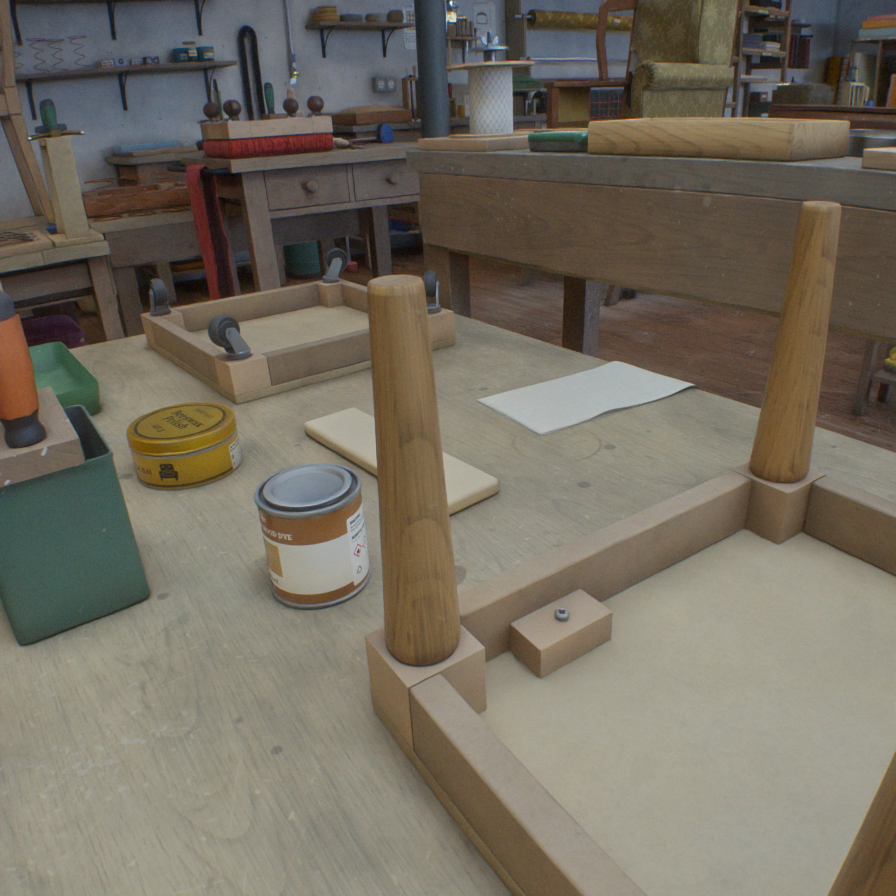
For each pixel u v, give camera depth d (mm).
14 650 487
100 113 4103
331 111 4924
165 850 346
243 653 477
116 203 2537
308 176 2240
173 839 352
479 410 847
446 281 1312
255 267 2241
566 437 766
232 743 409
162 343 1079
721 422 783
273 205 2205
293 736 411
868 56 7430
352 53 4876
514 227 1101
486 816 321
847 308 720
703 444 735
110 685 454
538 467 704
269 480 522
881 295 687
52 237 1995
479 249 1188
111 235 2403
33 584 479
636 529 489
